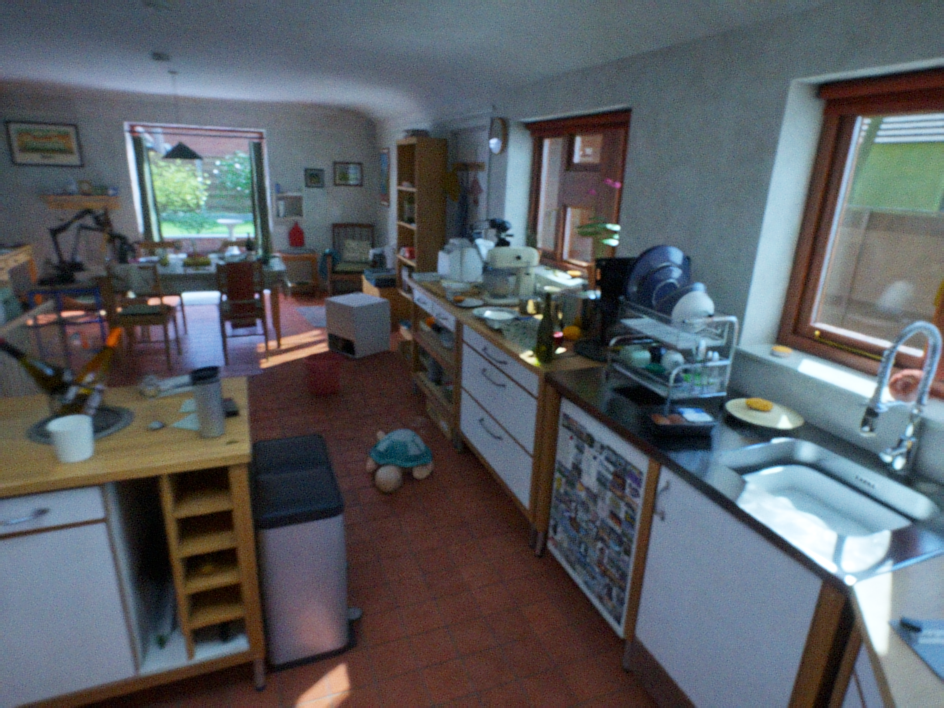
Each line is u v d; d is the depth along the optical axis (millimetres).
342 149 7453
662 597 1791
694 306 1947
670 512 1722
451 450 3576
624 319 2335
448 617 2242
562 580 2470
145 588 1808
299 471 2059
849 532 1564
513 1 2444
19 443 1617
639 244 2725
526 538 2744
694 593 1653
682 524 1677
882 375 1473
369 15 2760
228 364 4902
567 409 2292
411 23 2882
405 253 5730
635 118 2677
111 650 1663
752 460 1786
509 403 2754
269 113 7017
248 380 4594
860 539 1327
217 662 1802
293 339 5708
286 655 1968
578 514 2279
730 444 1780
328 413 4041
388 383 4643
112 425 1735
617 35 2560
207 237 10671
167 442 1655
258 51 3763
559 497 2409
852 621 1290
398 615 2243
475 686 1947
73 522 1515
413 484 3175
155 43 3628
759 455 1792
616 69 2777
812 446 1814
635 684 1981
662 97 2498
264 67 4389
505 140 3956
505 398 2793
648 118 2593
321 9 2685
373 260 7767
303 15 2806
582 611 2299
